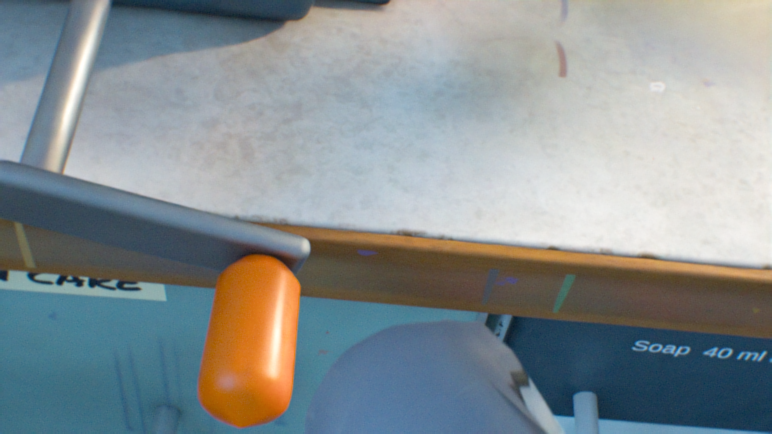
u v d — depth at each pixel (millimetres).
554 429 78
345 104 392
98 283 411
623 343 457
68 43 325
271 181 367
